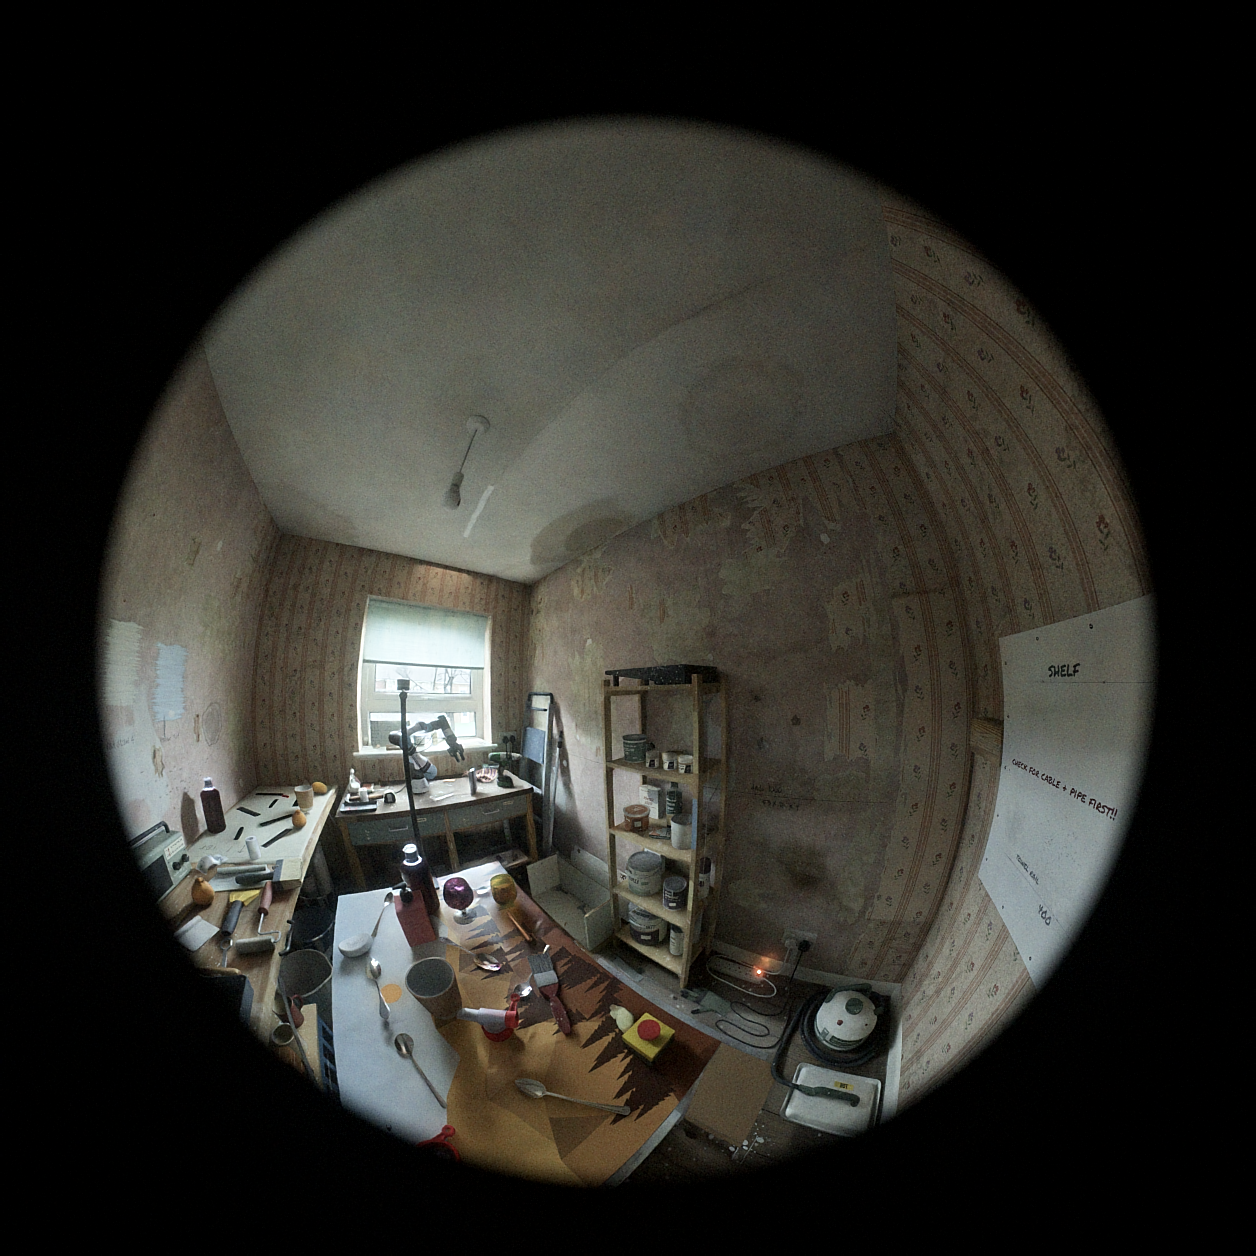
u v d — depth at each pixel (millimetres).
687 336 421
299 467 476
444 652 1728
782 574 899
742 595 1011
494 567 1860
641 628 1362
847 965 419
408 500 954
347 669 1129
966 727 404
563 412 688
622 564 1497
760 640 949
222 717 355
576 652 1718
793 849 739
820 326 293
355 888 773
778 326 336
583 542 1624
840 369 397
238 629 490
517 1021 183
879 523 632
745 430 745
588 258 210
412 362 360
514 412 654
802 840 726
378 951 232
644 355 491
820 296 212
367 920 301
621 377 568
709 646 1098
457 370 443
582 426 759
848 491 701
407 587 1475
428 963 227
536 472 974
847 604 727
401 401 469
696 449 873
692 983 638
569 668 1757
